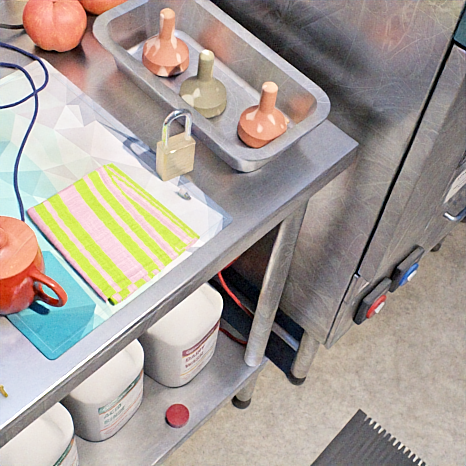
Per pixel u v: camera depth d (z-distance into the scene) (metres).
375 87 1.108
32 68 1.113
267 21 1.180
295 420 1.851
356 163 1.228
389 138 1.147
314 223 1.397
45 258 0.948
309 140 1.121
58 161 1.030
